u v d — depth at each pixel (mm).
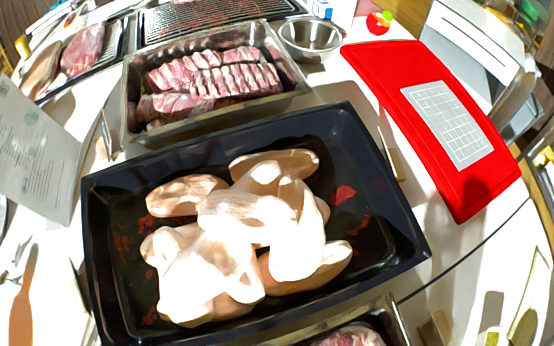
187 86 581
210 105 533
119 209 468
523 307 364
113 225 453
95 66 637
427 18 811
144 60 595
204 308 359
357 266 434
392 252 441
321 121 517
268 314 363
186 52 626
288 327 392
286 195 414
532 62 611
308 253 394
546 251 427
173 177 496
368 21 695
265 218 389
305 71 640
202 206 420
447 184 488
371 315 372
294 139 532
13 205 458
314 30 670
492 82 914
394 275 367
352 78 636
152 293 404
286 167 482
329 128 538
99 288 352
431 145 529
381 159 455
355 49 668
